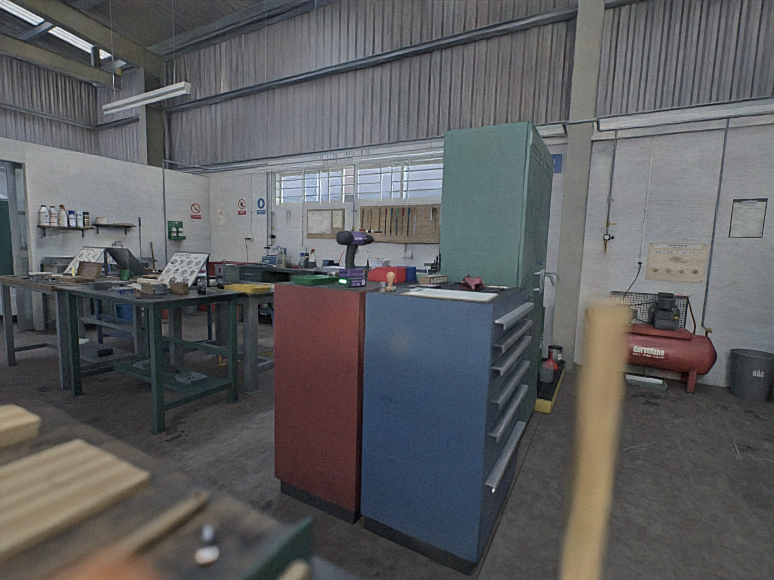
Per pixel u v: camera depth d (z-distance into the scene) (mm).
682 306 3618
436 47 4654
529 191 1937
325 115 5651
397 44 4981
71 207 5078
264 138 6251
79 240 5185
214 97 6646
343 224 5435
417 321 1403
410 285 1782
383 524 1565
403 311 1428
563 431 2555
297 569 416
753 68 3361
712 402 3145
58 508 487
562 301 3807
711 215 3472
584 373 270
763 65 3331
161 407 2373
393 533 1544
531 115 4265
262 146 6311
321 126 5676
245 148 6512
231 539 464
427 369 1399
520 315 1526
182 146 7309
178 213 6344
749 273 3378
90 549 443
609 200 3803
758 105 3269
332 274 1904
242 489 1853
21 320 4821
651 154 3635
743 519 1748
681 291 3625
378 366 1502
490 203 1976
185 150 7267
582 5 3520
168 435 2346
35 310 4848
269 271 5565
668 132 3551
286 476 1798
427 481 1437
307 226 5759
